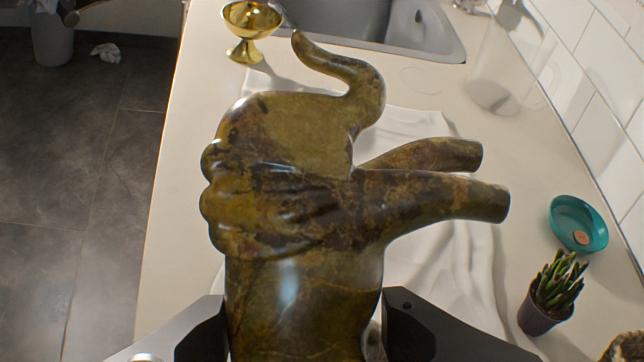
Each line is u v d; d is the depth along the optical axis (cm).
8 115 186.4
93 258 154.2
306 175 21.3
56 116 191.9
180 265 53.4
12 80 200.5
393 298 22.1
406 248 61.2
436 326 19.3
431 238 63.0
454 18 108.9
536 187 75.0
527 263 64.0
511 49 105.4
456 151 25.4
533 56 100.2
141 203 173.2
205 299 22.7
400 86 84.9
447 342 18.0
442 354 17.2
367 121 23.4
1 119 184.1
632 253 69.6
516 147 80.8
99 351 134.4
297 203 20.9
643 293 64.7
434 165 25.2
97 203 168.8
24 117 187.6
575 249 65.6
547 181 76.7
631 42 72.2
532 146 82.2
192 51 79.6
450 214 21.6
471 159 25.6
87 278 149.0
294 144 21.8
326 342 20.9
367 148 72.0
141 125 198.5
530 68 101.1
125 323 142.4
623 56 74.1
